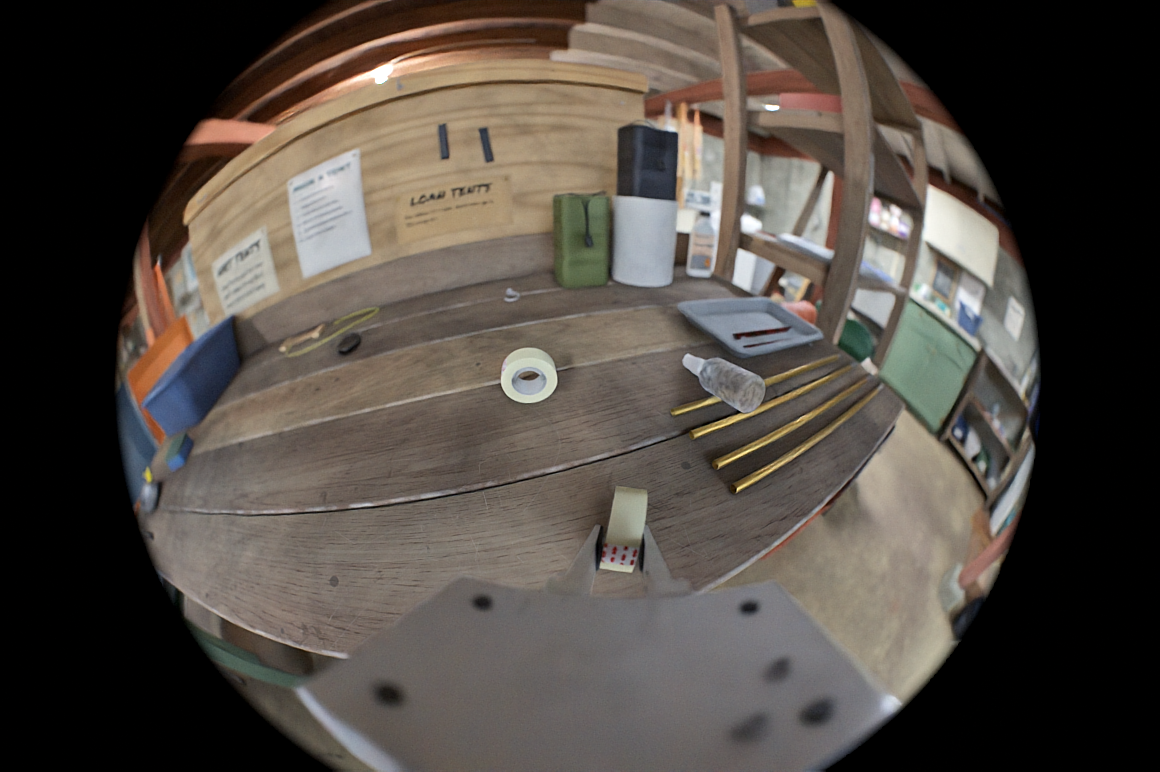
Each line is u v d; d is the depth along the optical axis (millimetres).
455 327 460
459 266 602
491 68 327
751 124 475
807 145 516
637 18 588
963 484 621
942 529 520
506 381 290
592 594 159
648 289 591
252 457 211
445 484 227
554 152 515
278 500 178
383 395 321
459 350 401
